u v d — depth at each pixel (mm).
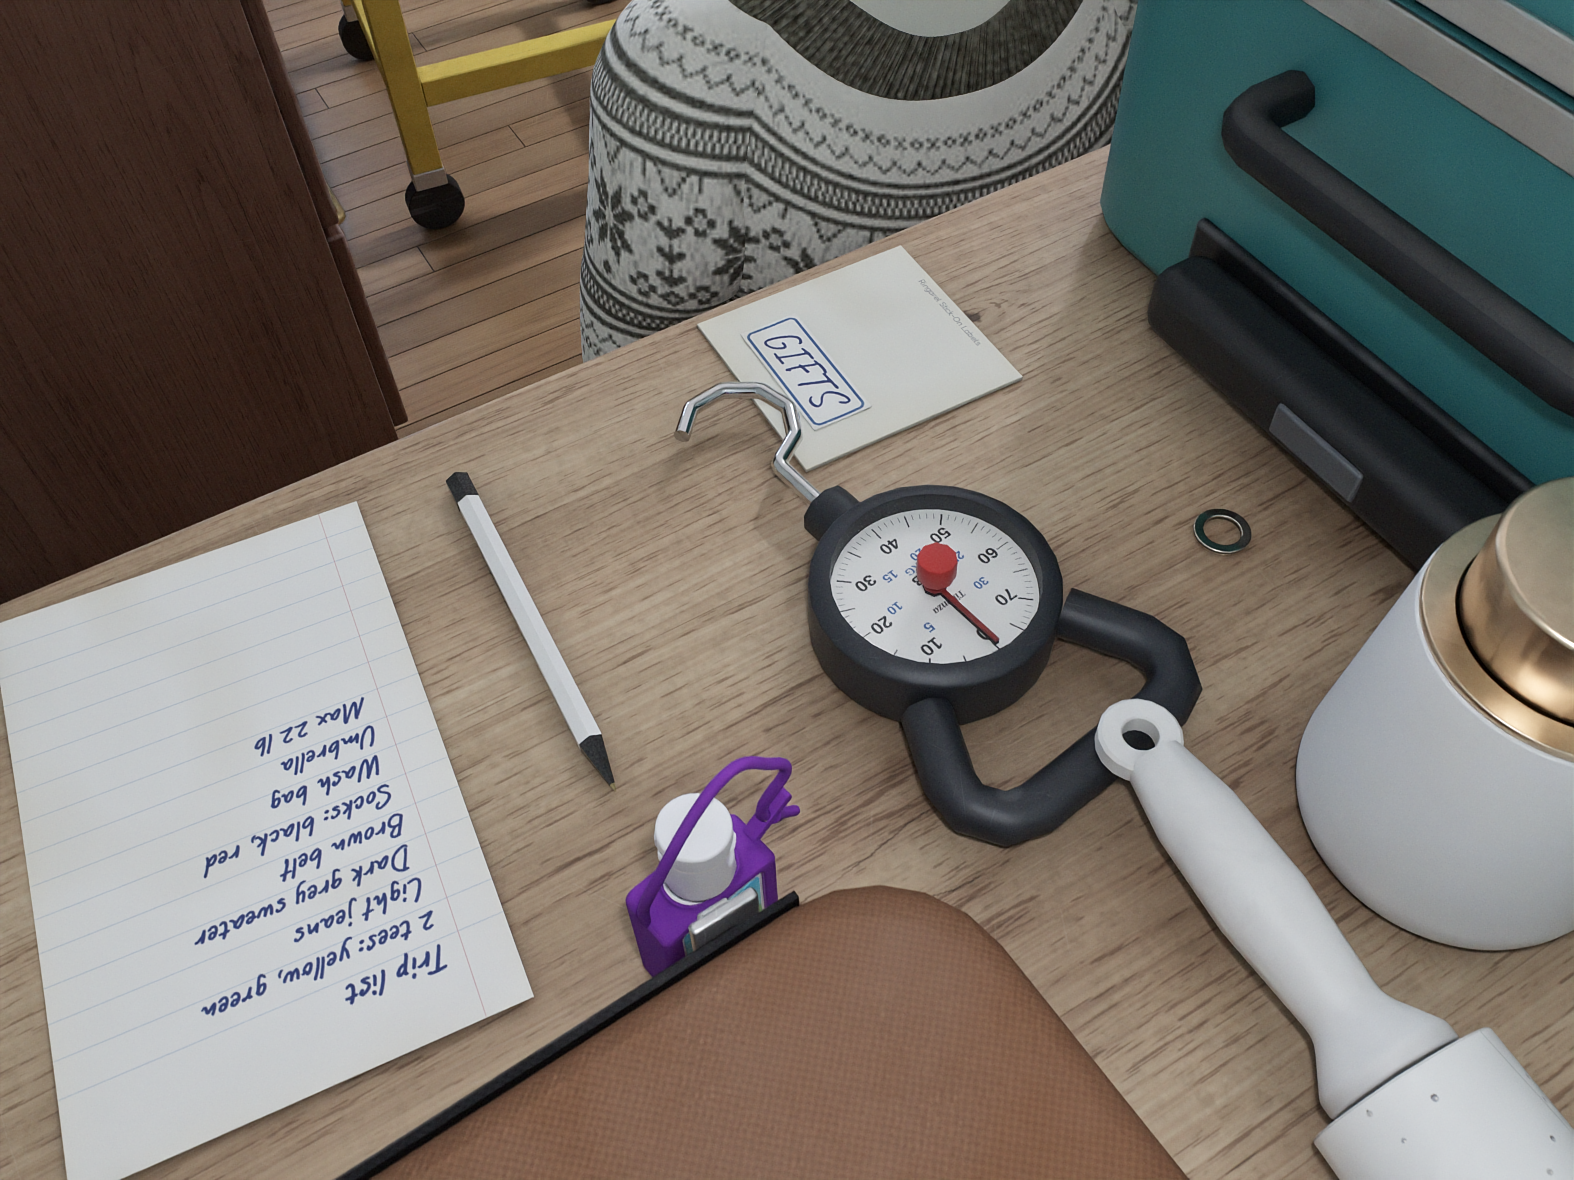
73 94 1004
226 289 1178
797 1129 250
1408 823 362
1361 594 472
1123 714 409
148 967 401
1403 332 456
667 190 820
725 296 882
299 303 1226
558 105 1923
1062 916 405
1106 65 836
